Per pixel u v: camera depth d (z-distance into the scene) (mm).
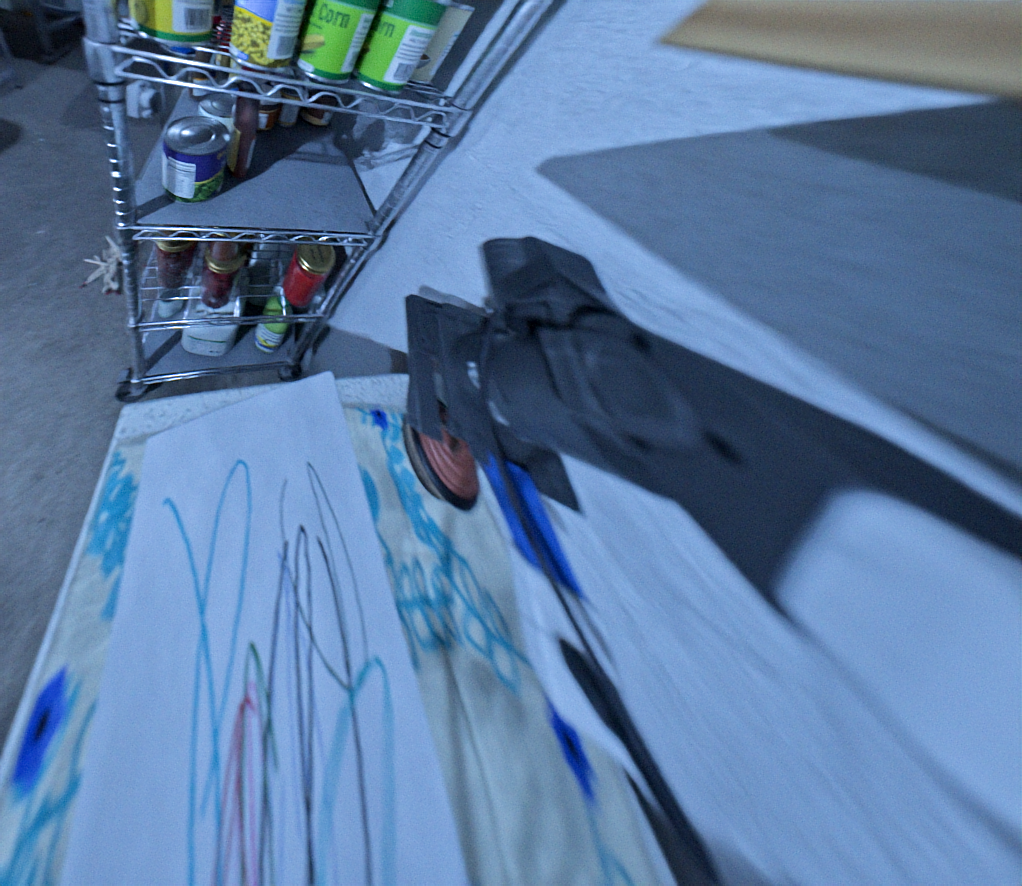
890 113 184
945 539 105
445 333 277
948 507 123
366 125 703
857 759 198
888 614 106
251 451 281
